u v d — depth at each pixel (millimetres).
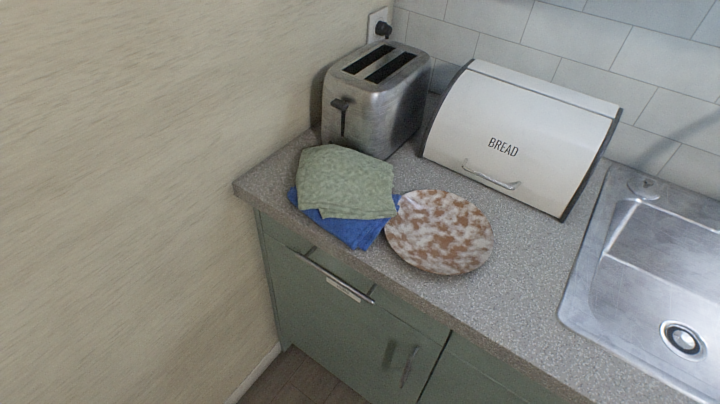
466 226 776
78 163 548
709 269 857
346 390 1409
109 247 652
